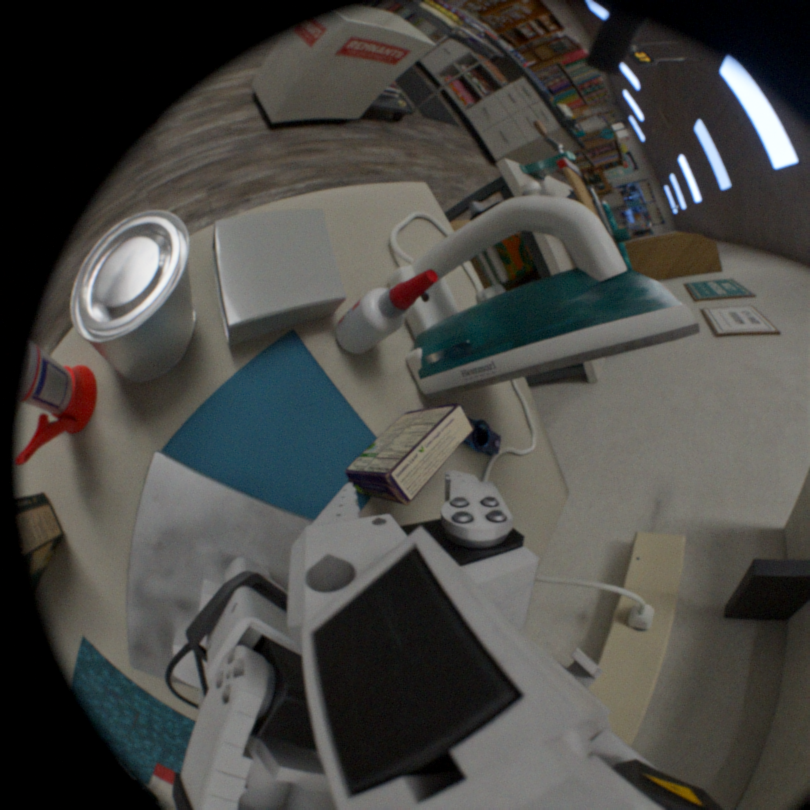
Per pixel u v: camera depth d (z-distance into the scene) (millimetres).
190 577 101
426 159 1225
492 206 158
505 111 1225
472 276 319
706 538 348
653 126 2643
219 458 133
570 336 169
